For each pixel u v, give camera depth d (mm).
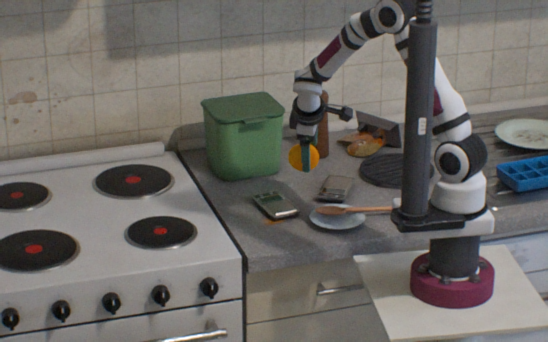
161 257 2549
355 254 2631
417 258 2492
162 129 3047
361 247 2628
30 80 2889
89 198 2810
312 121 2585
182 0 2929
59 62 2894
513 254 2780
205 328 2590
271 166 2918
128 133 3022
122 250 2578
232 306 2589
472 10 3187
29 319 2458
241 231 2662
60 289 2453
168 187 2854
